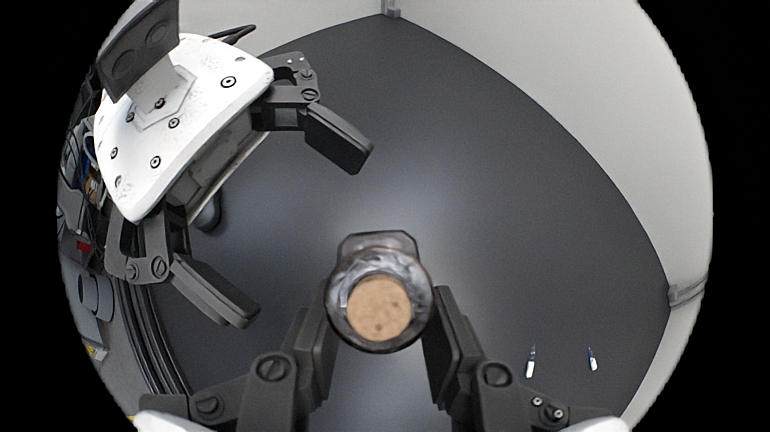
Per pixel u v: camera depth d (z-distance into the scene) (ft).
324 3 1.892
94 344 1.660
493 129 1.549
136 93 0.179
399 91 1.674
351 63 1.835
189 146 0.236
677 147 0.682
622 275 1.112
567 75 1.320
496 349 0.986
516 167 1.420
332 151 0.413
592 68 1.091
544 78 1.520
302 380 0.166
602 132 1.320
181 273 0.228
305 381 0.165
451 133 1.511
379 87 1.690
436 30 2.103
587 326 0.998
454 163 1.411
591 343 0.951
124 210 0.185
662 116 0.724
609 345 0.925
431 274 1.142
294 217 1.247
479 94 1.708
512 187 1.356
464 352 0.183
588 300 1.063
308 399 0.166
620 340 0.925
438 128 1.525
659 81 0.592
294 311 1.050
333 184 1.332
